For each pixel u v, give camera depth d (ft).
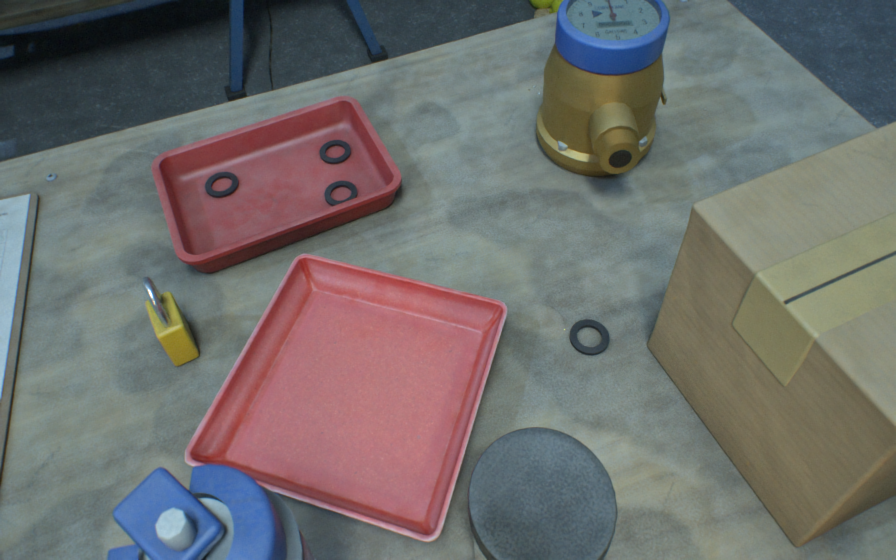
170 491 0.816
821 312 1.218
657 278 1.896
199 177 2.186
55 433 1.691
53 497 1.596
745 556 1.459
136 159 2.268
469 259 1.963
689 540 1.481
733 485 1.548
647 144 2.109
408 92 2.427
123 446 1.663
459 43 2.587
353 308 1.842
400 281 1.803
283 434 1.631
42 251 2.044
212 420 1.593
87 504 1.582
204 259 1.873
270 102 2.421
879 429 1.134
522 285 1.900
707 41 2.526
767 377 1.352
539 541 1.200
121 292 1.942
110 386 1.763
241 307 1.893
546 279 1.909
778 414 1.360
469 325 1.787
